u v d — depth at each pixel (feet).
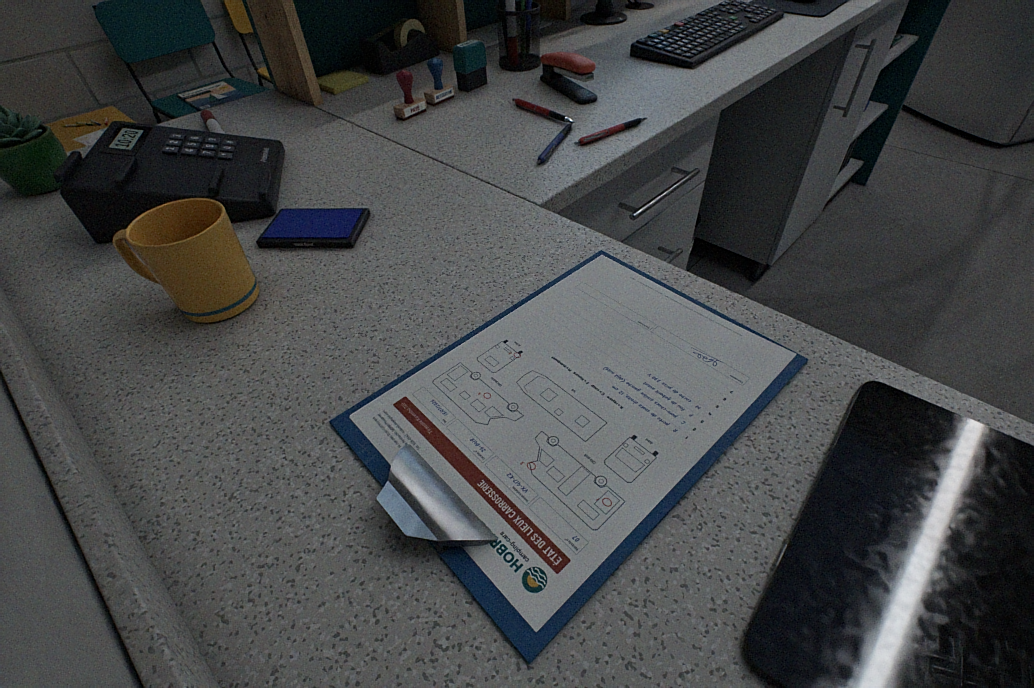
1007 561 0.991
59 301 1.714
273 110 2.876
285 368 1.459
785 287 6.307
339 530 1.111
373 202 2.108
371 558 1.065
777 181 5.529
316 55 3.180
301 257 1.847
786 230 5.861
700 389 1.333
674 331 1.488
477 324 1.562
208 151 2.169
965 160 8.431
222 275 1.527
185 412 1.358
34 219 2.107
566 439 1.240
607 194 2.627
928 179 8.037
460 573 1.027
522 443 1.237
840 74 4.637
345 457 1.242
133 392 1.415
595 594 0.999
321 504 1.156
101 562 0.911
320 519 1.130
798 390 1.338
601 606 0.984
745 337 1.452
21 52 6.611
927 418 1.231
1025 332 5.624
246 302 1.635
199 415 1.349
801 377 1.369
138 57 7.194
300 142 2.556
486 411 1.309
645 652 0.926
